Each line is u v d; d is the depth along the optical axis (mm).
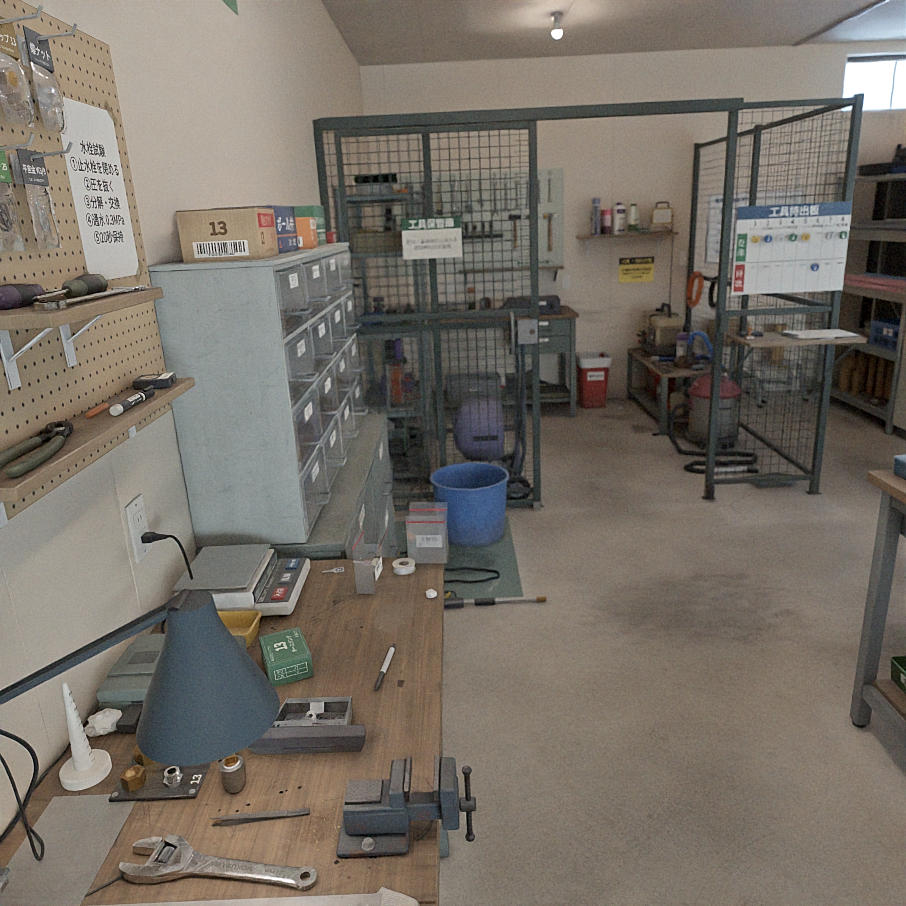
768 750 2210
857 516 3809
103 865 905
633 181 5890
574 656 2724
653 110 3449
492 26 4631
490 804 2057
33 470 903
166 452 1584
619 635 2845
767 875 1799
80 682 1193
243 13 2366
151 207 1565
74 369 1174
